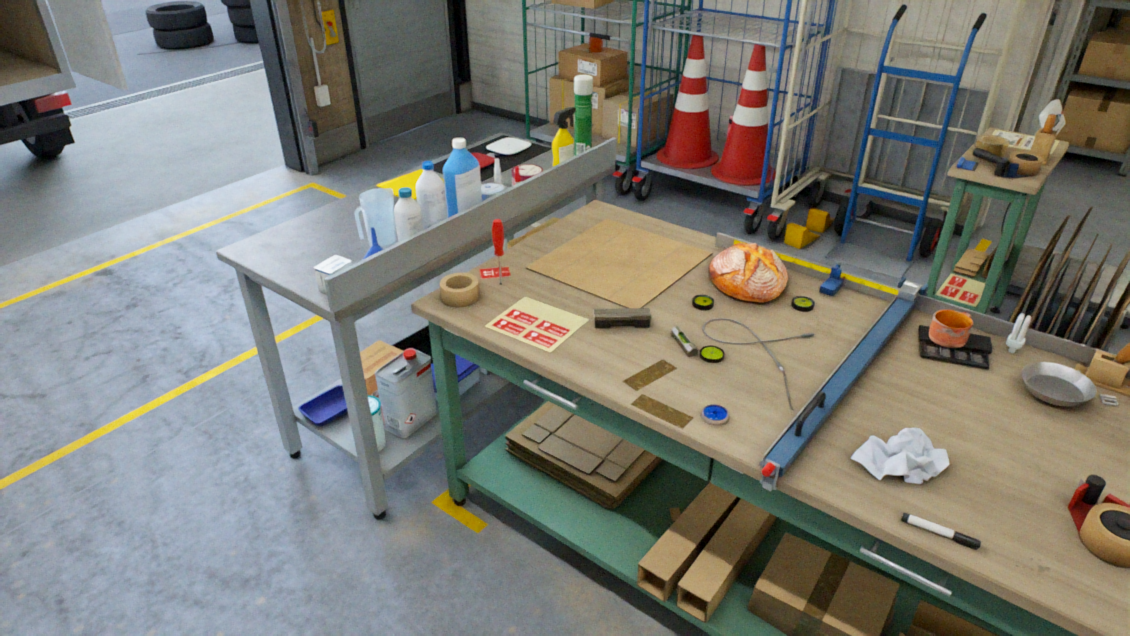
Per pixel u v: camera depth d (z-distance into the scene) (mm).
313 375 3249
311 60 4880
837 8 4076
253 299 2450
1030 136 3184
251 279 2401
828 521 1600
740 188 4176
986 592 1431
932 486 1568
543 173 2575
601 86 4728
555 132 4939
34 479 2766
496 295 2220
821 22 4159
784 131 3867
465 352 2178
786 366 1913
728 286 2162
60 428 2996
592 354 1970
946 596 1493
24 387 3218
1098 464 1611
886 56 3867
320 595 2332
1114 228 4222
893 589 1956
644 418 1777
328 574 2396
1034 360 1914
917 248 4075
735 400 1807
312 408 2781
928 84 3878
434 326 2221
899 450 1623
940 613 1889
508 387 2898
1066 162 5001
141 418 3037
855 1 4005
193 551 2481
